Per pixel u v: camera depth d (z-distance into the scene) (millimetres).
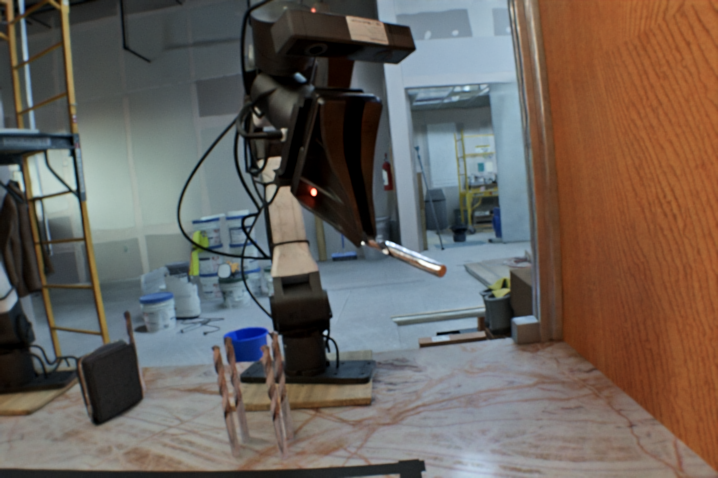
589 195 619
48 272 3287
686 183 399
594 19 527
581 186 642
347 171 399
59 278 7481
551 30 664
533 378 638
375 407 610
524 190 7026
